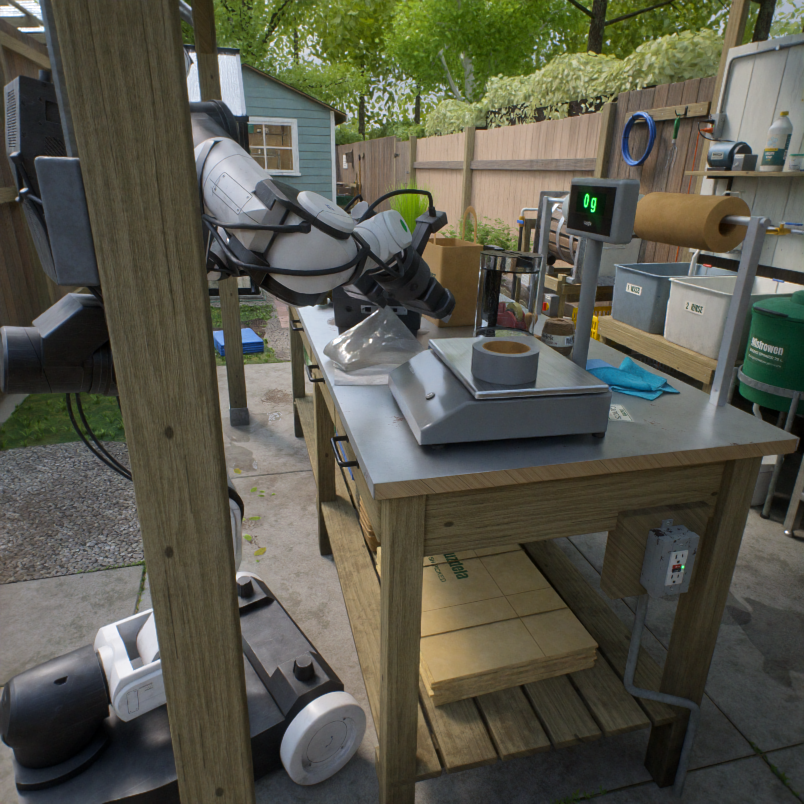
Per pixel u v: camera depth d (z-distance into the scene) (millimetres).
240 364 3113
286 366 4195
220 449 656
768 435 1069
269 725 1312
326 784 1370
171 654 713
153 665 1249
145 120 518
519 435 996
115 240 544
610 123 4340
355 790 1359
